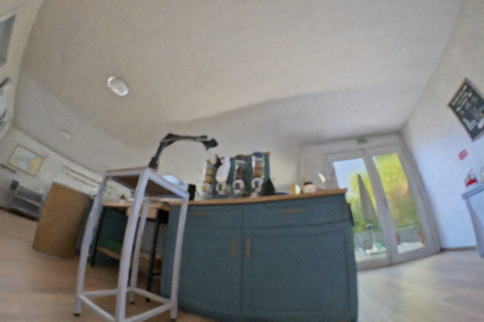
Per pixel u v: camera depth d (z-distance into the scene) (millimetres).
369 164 2492
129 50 1412
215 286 854
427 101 1556
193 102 2237
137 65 1609
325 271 714
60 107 1986
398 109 2017
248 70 1777
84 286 727
